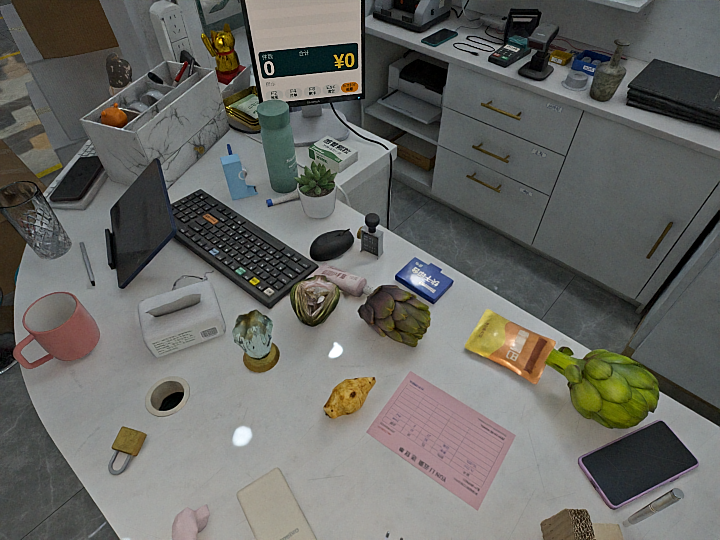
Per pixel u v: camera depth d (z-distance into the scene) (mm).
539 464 683
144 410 746
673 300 1537
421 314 776
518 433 714
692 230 1583
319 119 1277
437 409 741
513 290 2041
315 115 1283
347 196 1117
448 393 759
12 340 1873
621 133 1558
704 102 1456
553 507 645
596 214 1793
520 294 2026
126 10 1368
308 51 1090
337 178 1131
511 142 1865
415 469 681
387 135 2655
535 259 2159
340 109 2321
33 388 774
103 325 855
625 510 642
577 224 1876
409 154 2468
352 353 810
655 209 1627
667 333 1558
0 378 1789
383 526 632
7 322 1928
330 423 728
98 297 899
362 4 1037
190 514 608
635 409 647
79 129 1869
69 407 751
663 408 737
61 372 793
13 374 1800
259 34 1042
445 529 629
